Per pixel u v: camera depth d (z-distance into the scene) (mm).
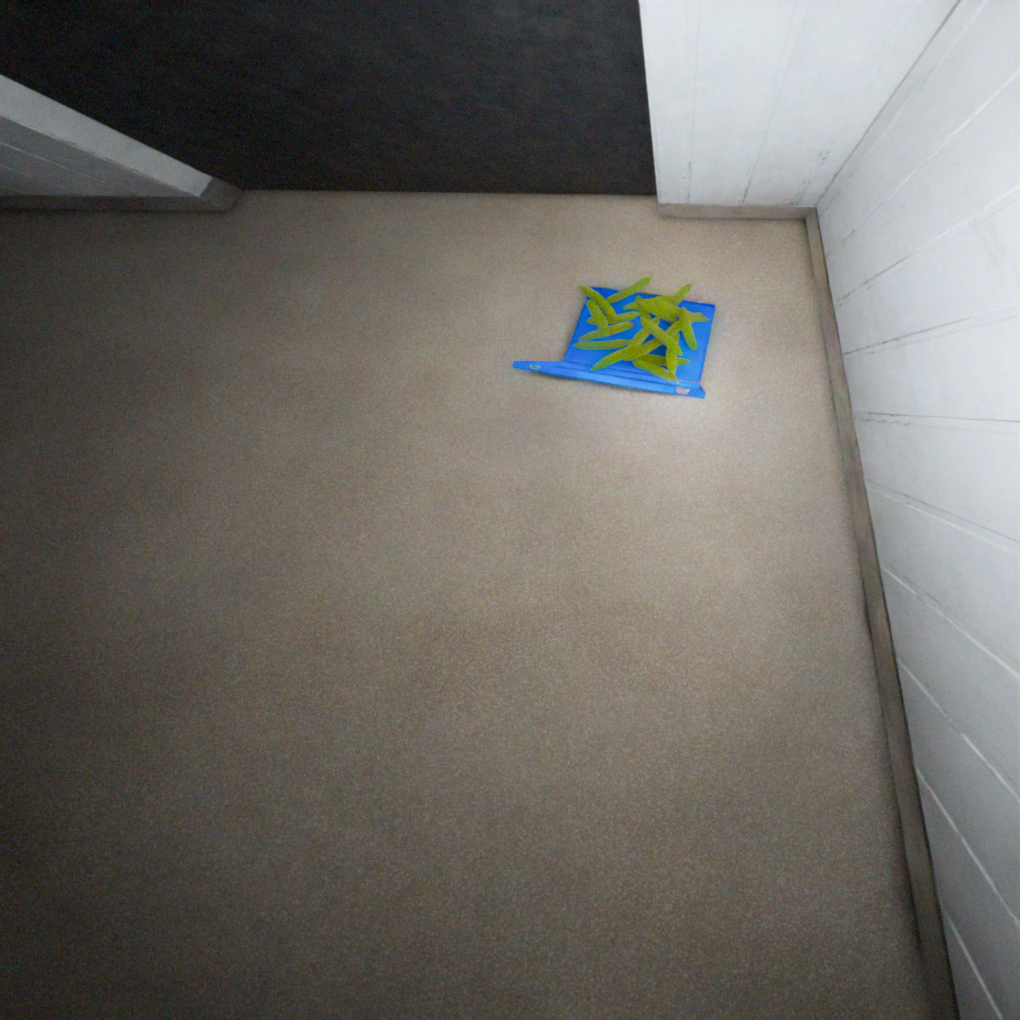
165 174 1196
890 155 823
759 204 1279
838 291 1078
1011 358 515
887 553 804
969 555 581
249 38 810
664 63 748
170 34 803
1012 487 509
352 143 1140
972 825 565
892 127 824
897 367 781
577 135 1093
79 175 1156
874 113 869
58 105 988
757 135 948
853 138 952
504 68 875
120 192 1250
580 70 878
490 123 1050
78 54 853
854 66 749
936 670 648
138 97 974
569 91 938
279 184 1364
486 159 1207
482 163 1228
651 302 1117
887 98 826
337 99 972
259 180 1341
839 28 674
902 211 775
